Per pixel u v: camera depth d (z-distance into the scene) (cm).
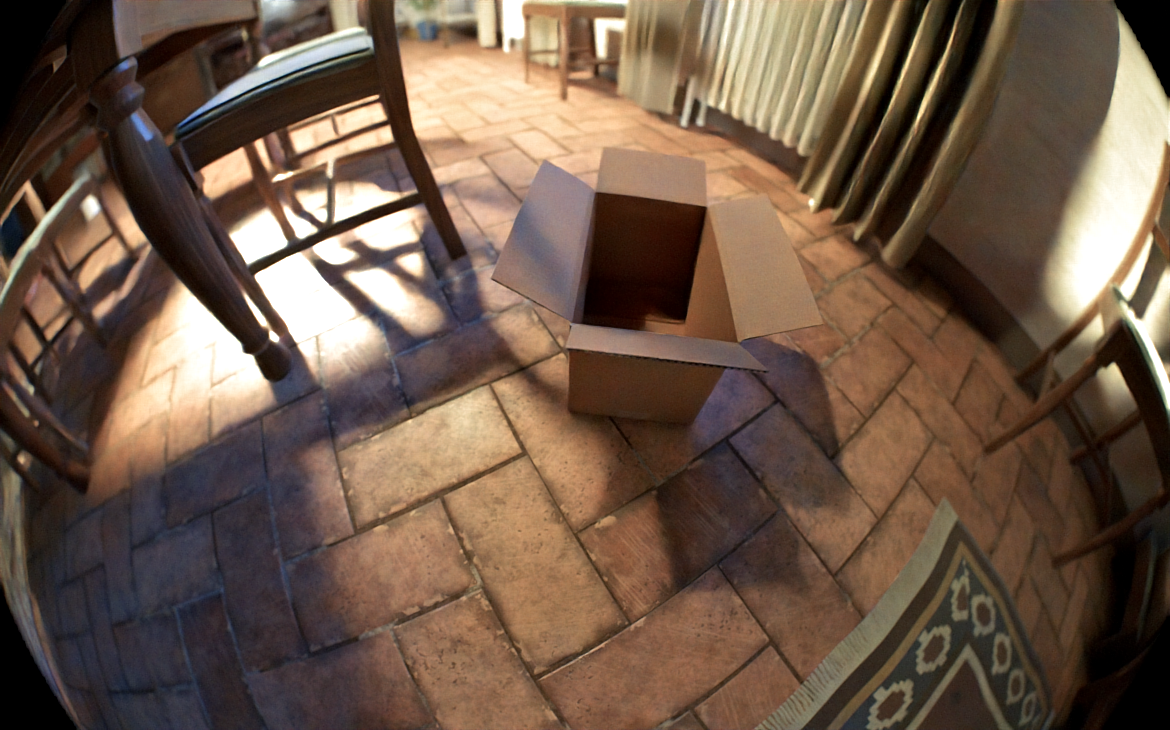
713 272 53.2
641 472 52.2
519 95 151.8
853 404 61.0
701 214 60.0
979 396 63.6
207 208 38.1
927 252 88.3
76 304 41.0
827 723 29.6
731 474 52.5
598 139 120.1
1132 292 27.1
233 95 33.1
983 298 75.7
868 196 84.4
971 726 21.5
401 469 49.7
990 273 71.3
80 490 30.4
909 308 79.5
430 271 74.5
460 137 118.7
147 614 25.8
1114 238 29.6
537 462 52.2
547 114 135.1
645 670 36.4
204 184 110.2
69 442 31.6
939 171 59.2
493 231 83.7
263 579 36.7
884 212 81.4
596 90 161.6
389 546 43.1
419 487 48.5
